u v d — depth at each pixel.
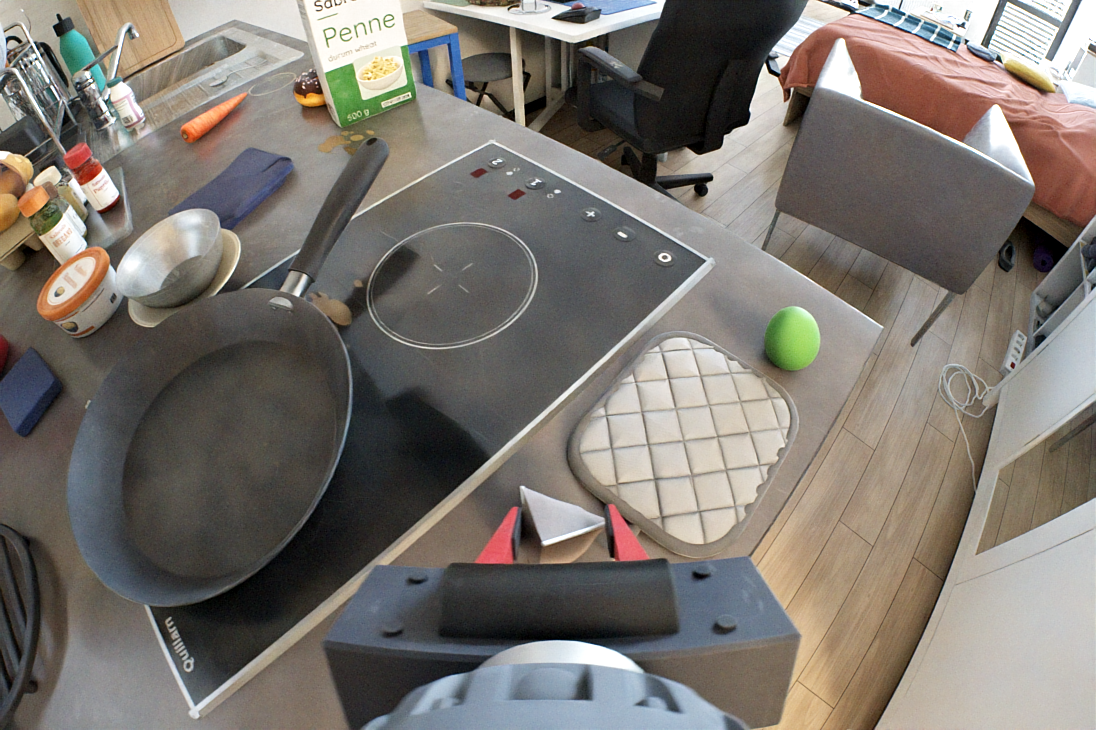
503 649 0.114
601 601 0.121
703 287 0.389
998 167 0.907
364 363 0.341
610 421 0.304
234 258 0.401
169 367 0.325
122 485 0.269
